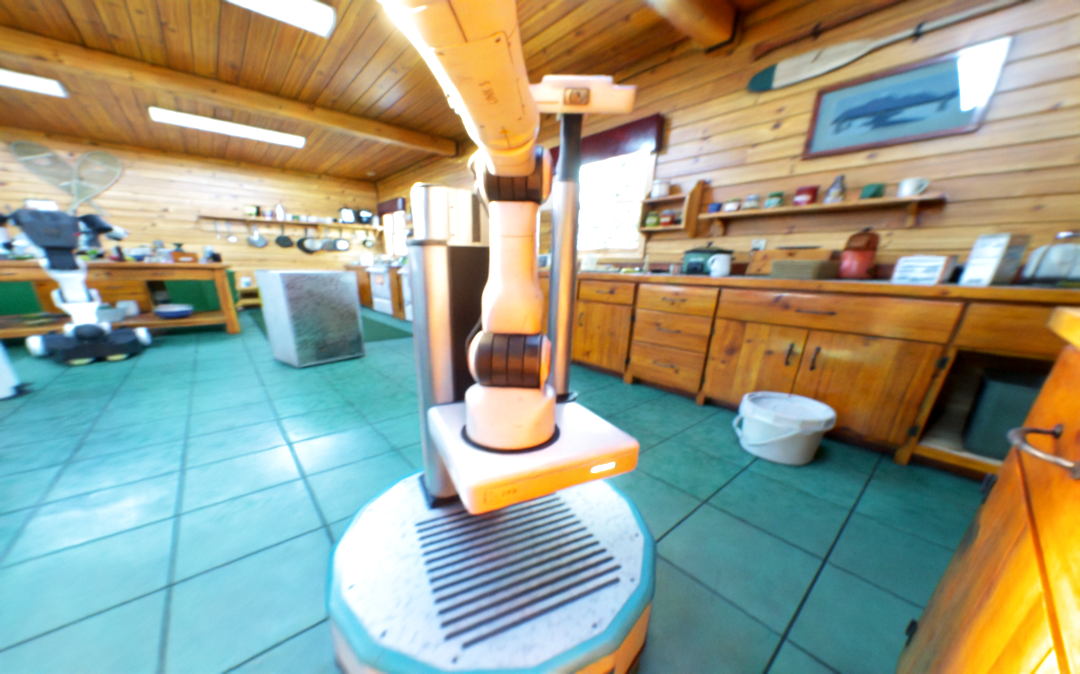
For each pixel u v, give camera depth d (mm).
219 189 5141
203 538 980
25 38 2278
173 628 740
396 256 6340
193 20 2137
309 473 1289
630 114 2619
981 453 1304
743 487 1256
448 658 503
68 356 2452
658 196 2434
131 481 1223
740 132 2132
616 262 2929
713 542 1001
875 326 1388
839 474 1348
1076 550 238
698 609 803
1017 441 321
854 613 801
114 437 1519
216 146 4518
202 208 5084
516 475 515
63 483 1205
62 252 2463
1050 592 258
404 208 5670
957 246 1601
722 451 1501
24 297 3510
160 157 4711
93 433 1550
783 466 1396
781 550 977
